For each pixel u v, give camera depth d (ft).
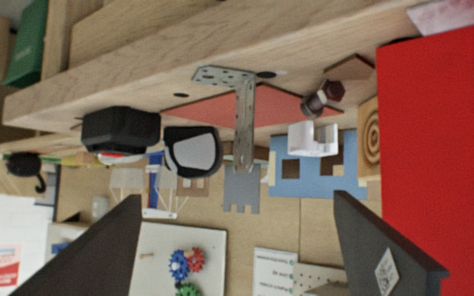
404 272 0.276
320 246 3.137
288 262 3.312
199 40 1.037
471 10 0.677
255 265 3.548
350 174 1.801
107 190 5.510
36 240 17.104
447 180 0.749
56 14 2.141
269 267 3.439
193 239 4.029
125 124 1.532
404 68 0.809
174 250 4.213
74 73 1.546
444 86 0.756
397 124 0.814
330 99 1.092
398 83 0.816
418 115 0.787
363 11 0.722
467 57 0.731
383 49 0.841
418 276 0.254
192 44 1.055
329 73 1.025
